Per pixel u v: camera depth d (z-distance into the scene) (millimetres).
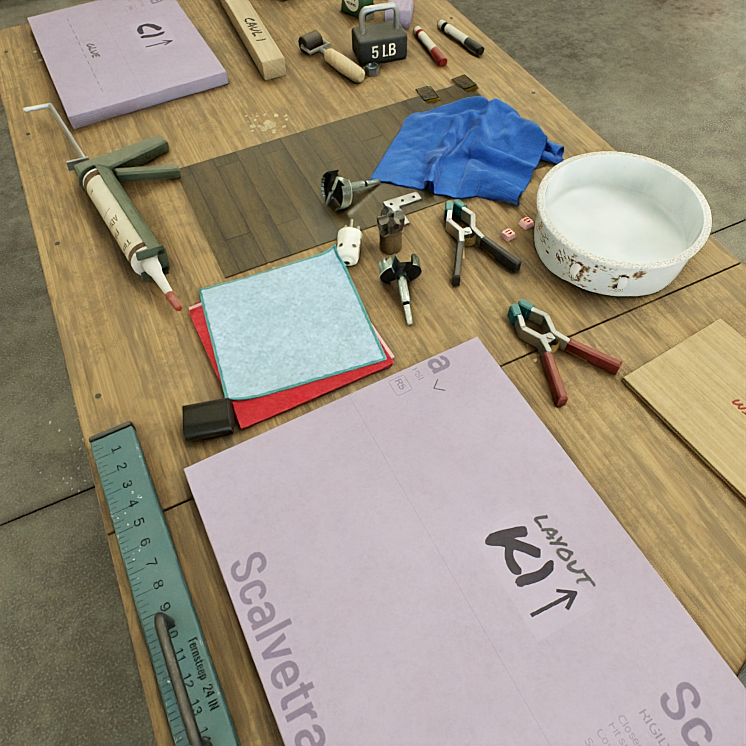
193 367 811
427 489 679
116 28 1252
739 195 2292
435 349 820
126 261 921
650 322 838
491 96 1138
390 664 583
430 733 551
